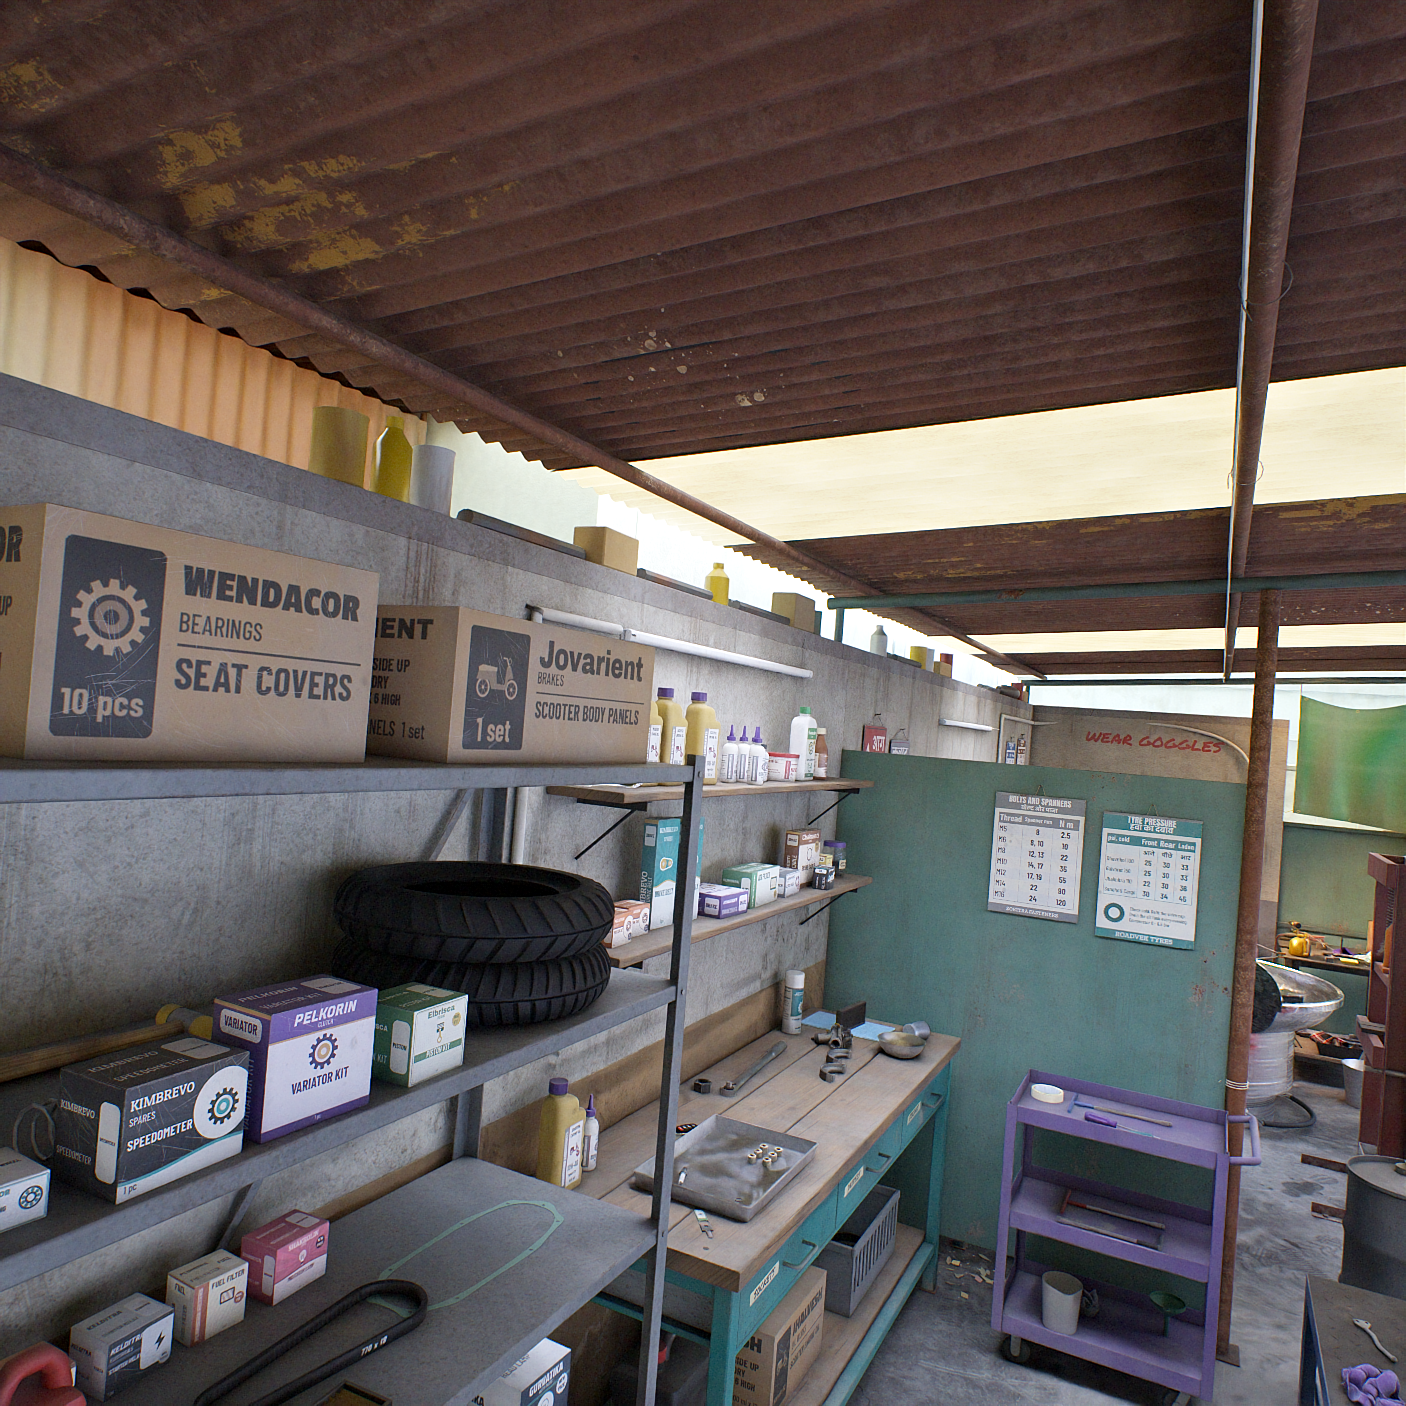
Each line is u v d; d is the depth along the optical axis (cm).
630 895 252.5
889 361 170.2
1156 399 184.8
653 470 241.4
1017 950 353.8
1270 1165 473.3
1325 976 680.6
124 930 135.1
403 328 160.9
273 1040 101.8
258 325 162.3
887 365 171.2
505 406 187.3
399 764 118.6
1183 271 136.4
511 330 160.5
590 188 118.0
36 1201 84.0
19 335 202.6
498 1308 147.6
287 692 107.1
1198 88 100.1
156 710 95.1
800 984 335.5
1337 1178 464.3
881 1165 275.2
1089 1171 339.7
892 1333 316.0
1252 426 182.1
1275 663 321.4
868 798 381.0
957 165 112.6
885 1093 286.6
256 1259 145.5
